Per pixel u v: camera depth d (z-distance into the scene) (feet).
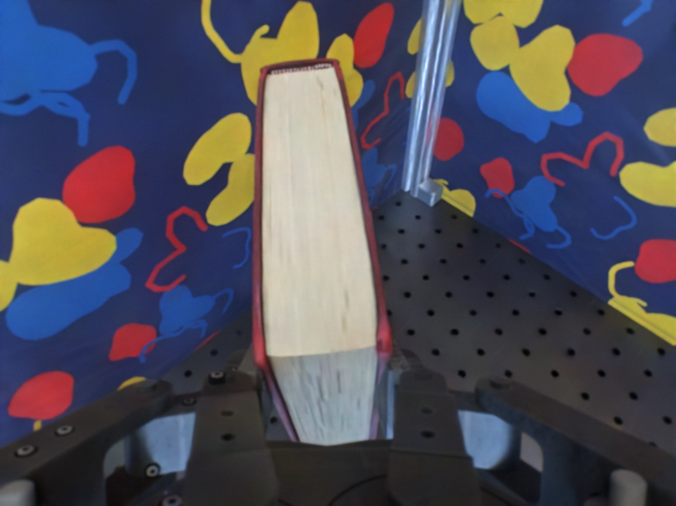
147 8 0.603
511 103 1.082
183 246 0.923
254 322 0.407
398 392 0.304
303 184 0.527
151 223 0.826
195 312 1.085
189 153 0.796
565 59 0.925
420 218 1.444
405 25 1.024
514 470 0.348
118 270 0.834
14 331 0.746
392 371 0.398
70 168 0.655
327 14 0.838
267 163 0.551
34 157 0.610
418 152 1.339
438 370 1.129
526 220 1.270
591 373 1.111
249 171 0.935
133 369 1.039
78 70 0.586
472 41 1.059
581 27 0.866
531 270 1.301
